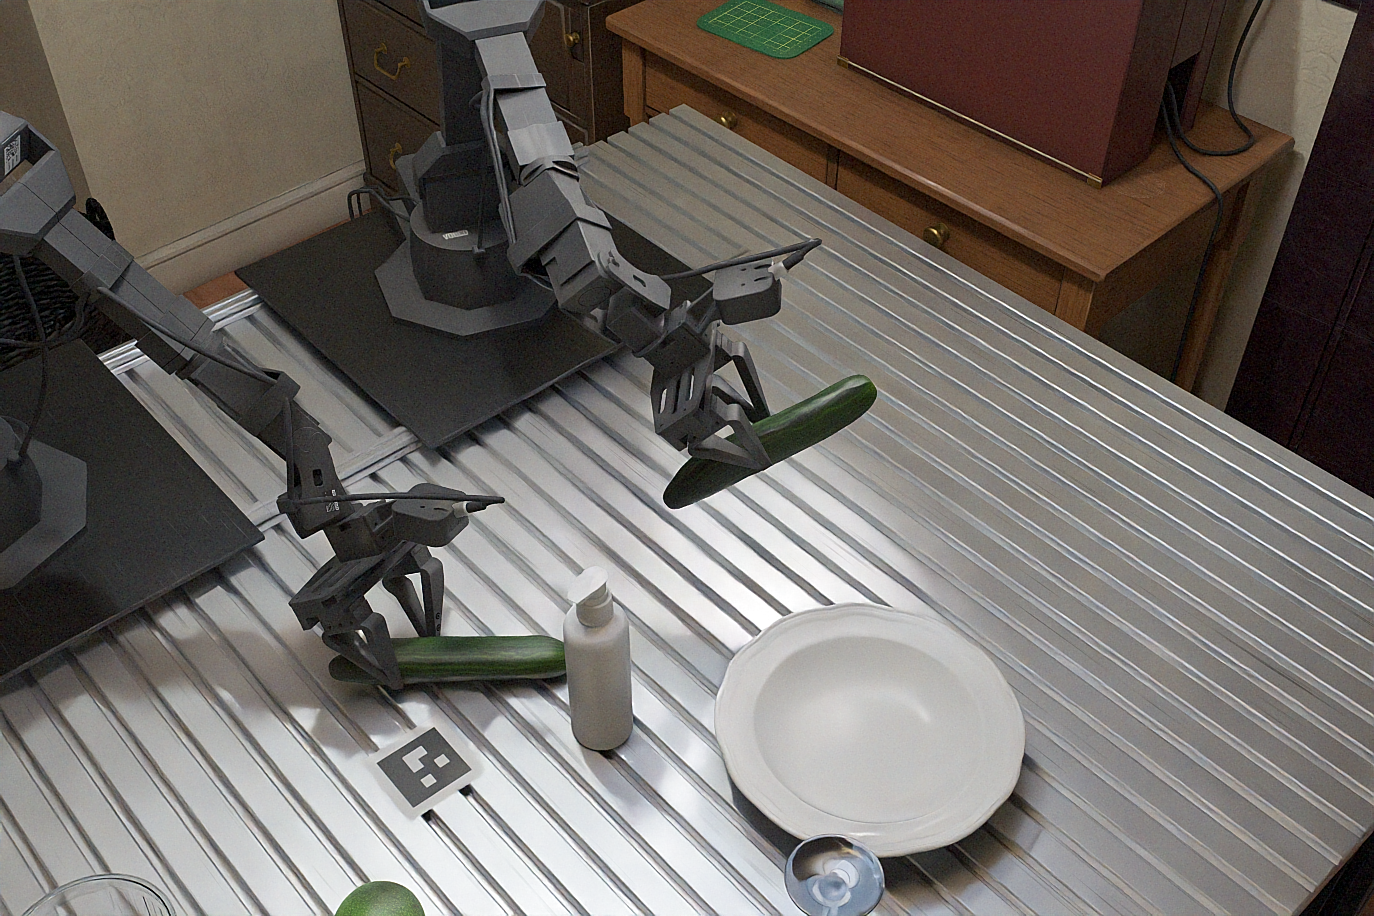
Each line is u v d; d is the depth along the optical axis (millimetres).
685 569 1307
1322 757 1160
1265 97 1948
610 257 1094
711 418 1124
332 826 1109
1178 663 1235
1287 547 1329
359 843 1098
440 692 1204
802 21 2143
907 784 1127
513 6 1190
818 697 1187
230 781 1138
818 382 1504
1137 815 1120
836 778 1131
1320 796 1133
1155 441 1434
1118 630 1256
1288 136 1917
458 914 1058
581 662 1085
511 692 1203
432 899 1077
